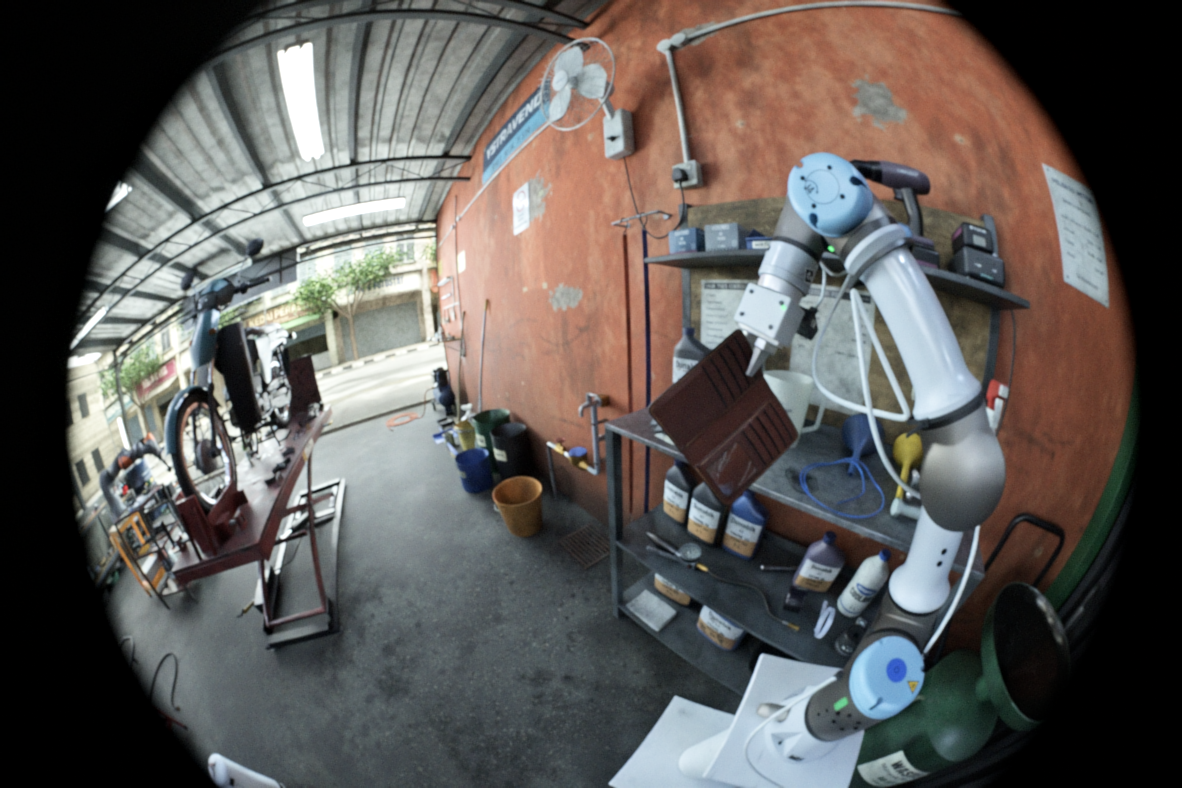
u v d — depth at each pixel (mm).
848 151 328
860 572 466
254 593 629
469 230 2220
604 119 756
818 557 559
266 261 1661
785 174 491
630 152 791
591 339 1298
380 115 890
